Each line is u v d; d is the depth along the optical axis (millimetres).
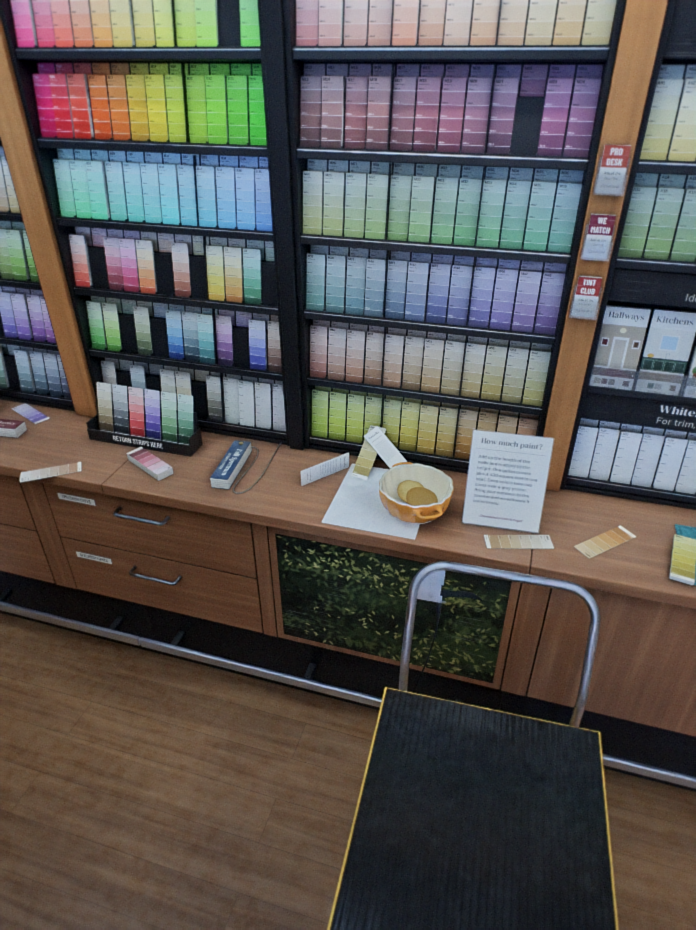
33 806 1807
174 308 1893
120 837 1735
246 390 1932
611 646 1598
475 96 1356
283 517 1658
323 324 1779
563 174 1415
